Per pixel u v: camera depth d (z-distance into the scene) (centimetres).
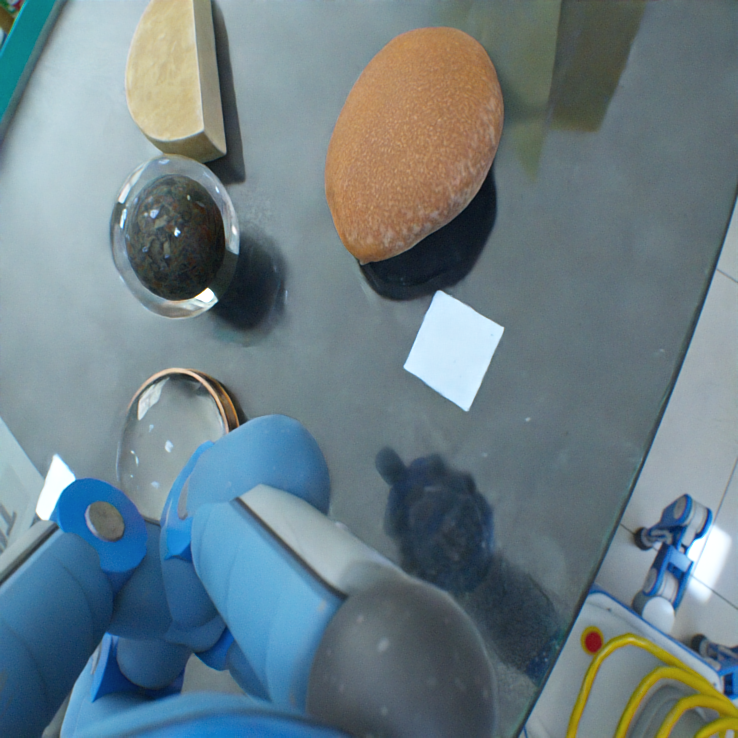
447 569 24.9
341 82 30.8
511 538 24.0
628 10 25.1
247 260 31.4
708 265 22.4
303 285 29.8
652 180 23.8
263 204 31.5
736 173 22.3
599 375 23.6
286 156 31.4
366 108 23.7
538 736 82.7
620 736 67.7
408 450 26.3
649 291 23.2
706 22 23.5
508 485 24.4
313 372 28.8
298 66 32.1
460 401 25.8
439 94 21.2
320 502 7.2
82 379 34.9
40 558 6.2
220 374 30.9
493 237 26.3
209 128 29.7
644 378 22.8
